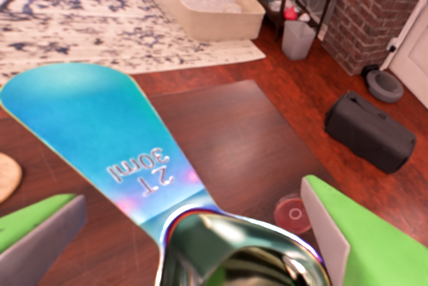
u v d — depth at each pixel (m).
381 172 1.537
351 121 1.386
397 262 0.059
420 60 2.141
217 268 0.087
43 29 1.135
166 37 1.394
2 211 0.278
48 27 1.150
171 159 0.083
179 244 0.079
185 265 0.080
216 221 0.085
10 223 0.059
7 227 0.058
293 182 0.439
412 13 1.920
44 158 0.316
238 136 0.443
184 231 0.080
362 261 0.061
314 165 0.481
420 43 2.099
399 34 2.047
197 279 0.082
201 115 0.434
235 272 0.090
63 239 0.066
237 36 1.620
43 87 0.080
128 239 0.302
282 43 1.760
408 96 2.231
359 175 1.445
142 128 0.084
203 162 0.389
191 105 0.437
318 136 1.478
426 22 1.996
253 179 0.409
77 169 0.073
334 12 1.882
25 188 0.295
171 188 0.079
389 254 0.062
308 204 0.096
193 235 0.082
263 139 0.463
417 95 2.262
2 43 1.038
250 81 0.532
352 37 1.864
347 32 1.874
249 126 0.465
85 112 0.080
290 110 1.497
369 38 1.784
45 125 0.075
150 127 0.085
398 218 1.389
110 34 1.255
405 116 2.020
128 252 0.295
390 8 1.675
